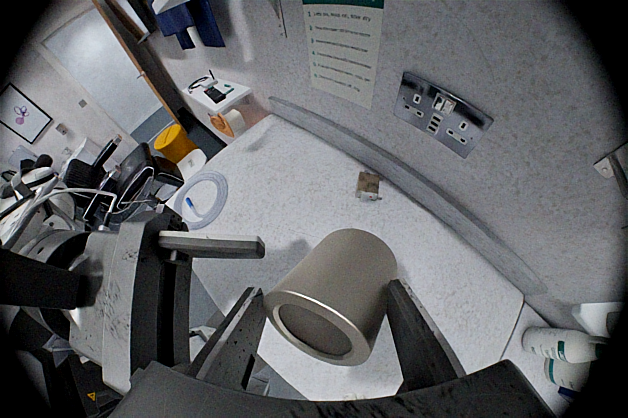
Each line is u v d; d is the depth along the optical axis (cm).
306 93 40.0
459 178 26.1
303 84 38.0
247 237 9.0
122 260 6.3
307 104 43.2
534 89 8.8
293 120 50.3
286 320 8.6
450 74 15.8
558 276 15.0
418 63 17.9
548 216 14.1
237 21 31.2
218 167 47.1
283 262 34.4
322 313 6.3
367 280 7.7
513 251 23.0
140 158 101.4
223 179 44.9
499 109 13.7
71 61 97.6
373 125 33.8
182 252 9.3
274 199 40.6
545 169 12.1
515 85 10.3
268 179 43.2
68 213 13.8
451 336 23.5
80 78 122.9
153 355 5.6
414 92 21.4
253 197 41.4
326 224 36.9
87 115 119.3
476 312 24.4
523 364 16.6
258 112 66.4
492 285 25.9
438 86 18.1
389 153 36.0
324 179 41.6
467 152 21.1
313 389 22.7
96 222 162.1
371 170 41.5
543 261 17.3
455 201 29.6
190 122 217.6
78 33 82.5
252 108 67.2
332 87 33.0
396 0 12.6
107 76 157.5
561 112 7.5
